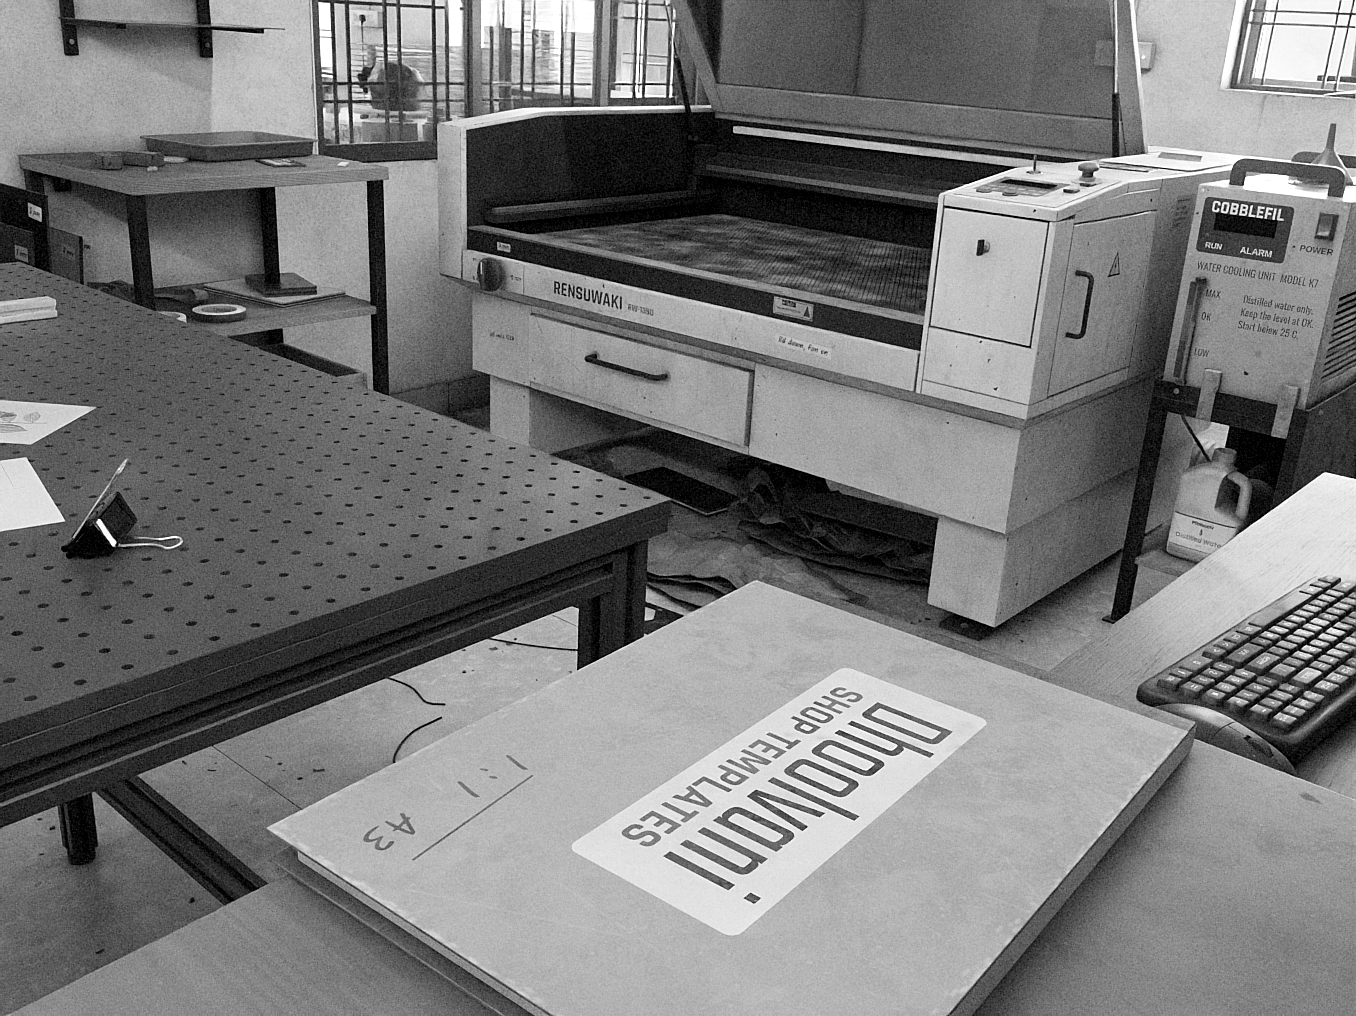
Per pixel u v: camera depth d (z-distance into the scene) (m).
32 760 0.660
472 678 2.538
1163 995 0.537
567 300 3.212
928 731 0.695
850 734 0.688
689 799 0.622
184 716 0.720
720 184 4.095
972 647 0.793
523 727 0.677
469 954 0.512
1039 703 0.731
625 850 0.581
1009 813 0.625
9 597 0.760
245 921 0.550
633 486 0.996
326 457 1.022
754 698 0.719
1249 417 2.639
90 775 0.687
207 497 0.927
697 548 3.115
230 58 3.328
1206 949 0.566
